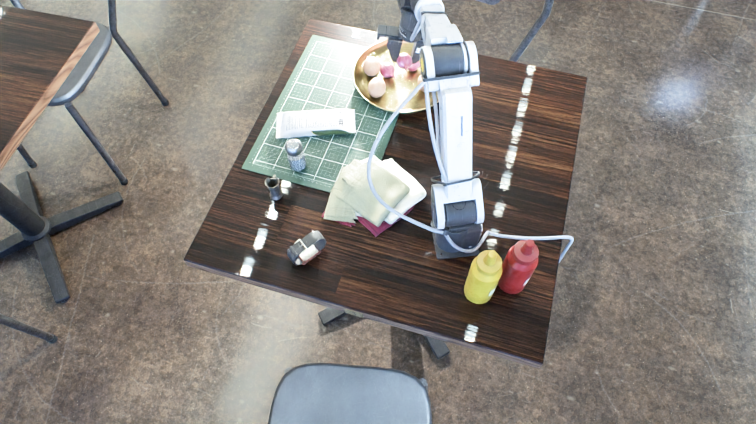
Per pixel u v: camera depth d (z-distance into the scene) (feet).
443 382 5.839
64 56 4.813
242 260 3.836
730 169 7.162
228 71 8.056
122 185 7.085
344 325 6.152
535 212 4.015
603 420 5.642
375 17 8.605
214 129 7.528
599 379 5.846
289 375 4.424
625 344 6.031
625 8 8.679
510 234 3.926
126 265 6.528
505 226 3.959
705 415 5.661
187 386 5.831
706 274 6.435
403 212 3.939
